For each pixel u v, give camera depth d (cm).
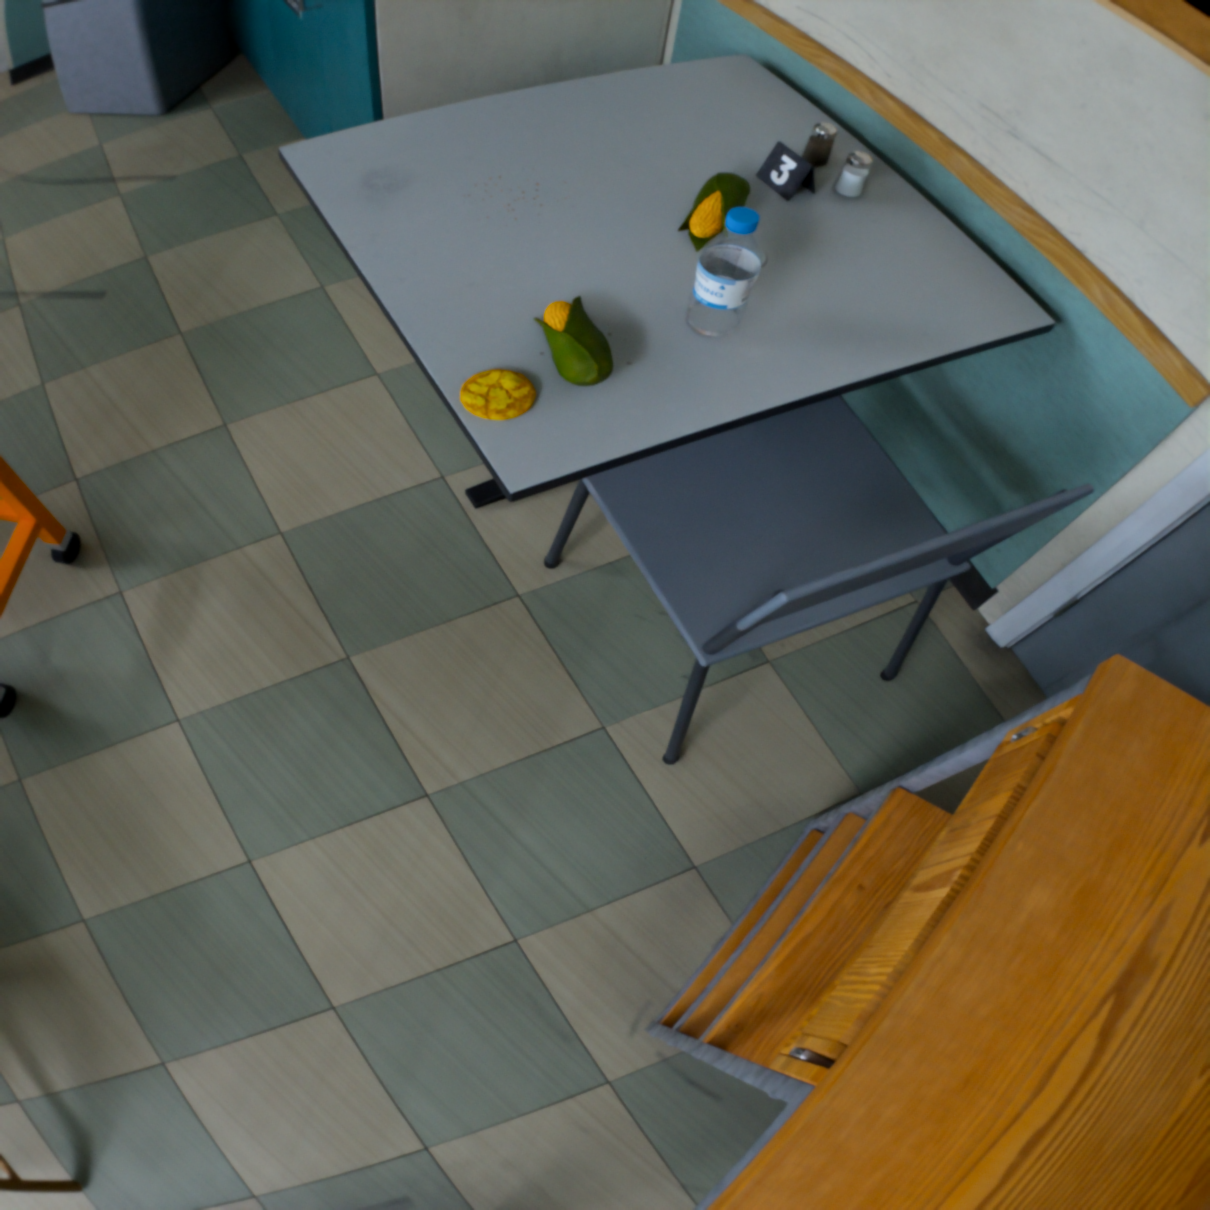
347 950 162.5
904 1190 65.1
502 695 181.6
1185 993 72.0
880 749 181.2
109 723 175.2
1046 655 179.9
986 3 103.6
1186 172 97.2
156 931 161.3
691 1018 137.4
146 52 212.8
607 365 115.5
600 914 167.4
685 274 127.9
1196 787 79.3
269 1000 158.1
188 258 218.5
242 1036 155.2
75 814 168.2
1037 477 156.9
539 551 193.0
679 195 134.1
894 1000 72.2
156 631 182.6
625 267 127.9
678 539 144.3
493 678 182.7
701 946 166.0
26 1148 141.4
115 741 174.0
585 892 168.7
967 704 185.5
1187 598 139.3
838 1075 69.4
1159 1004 71.6
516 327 122.9
